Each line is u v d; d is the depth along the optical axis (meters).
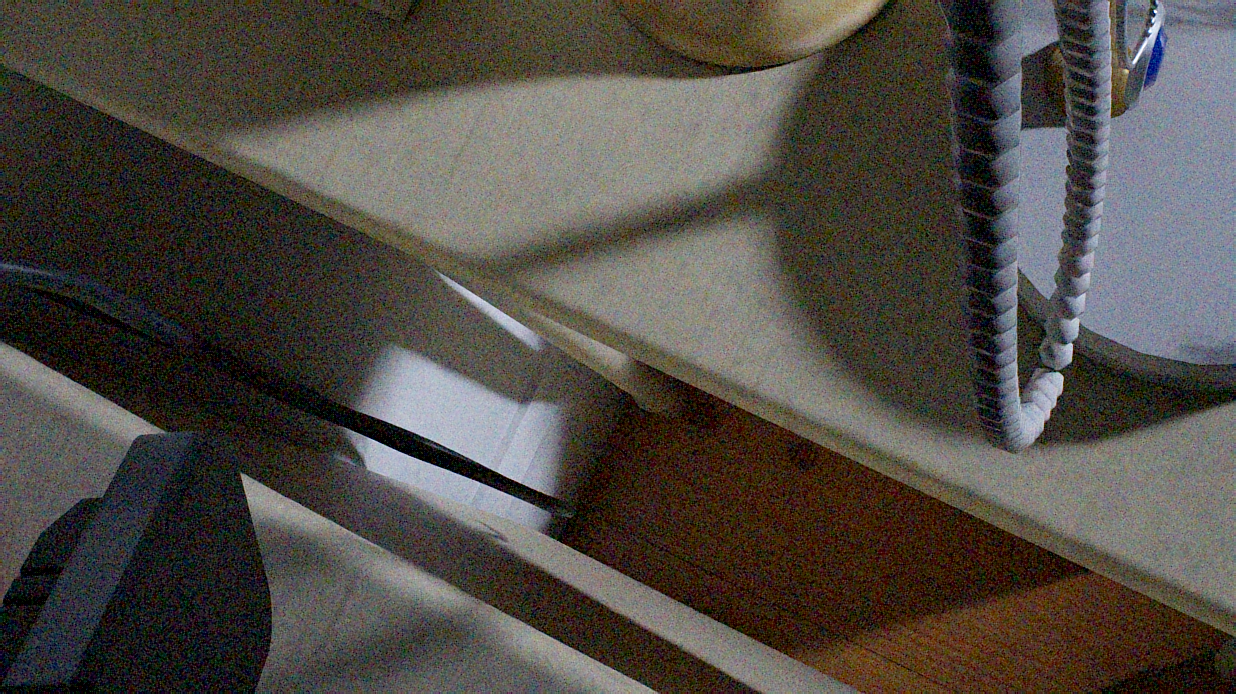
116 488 0.139
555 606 0.591
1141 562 0.379
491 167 0.434
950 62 0.128
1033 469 0.389
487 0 0.444
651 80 0.429
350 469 0.789
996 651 1.115
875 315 0.404
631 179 0.425
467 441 1.025
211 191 0.678
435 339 0.926
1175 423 0.383
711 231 0.418
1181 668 1.084
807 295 0.409
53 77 0.472
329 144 0.446
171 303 0.685
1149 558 0.379
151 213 0.647
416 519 0.680
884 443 0.398
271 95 0.453
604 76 0.432
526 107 0.435
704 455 1.186
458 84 0.441
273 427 0.803
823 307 0.408
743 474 1.177
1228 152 0.375
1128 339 0.373
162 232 0.659
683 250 0.418
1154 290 0.373
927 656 1.125
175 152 0.645
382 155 0.442
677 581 1.173
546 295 0.425
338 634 0.335
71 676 0.117
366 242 0.811
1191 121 0.379
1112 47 0.363
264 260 0.736
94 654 0.119
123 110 0.465
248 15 0.460
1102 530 0.382
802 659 1.143
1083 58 0.191
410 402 0.930
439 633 0.331
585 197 0.427
